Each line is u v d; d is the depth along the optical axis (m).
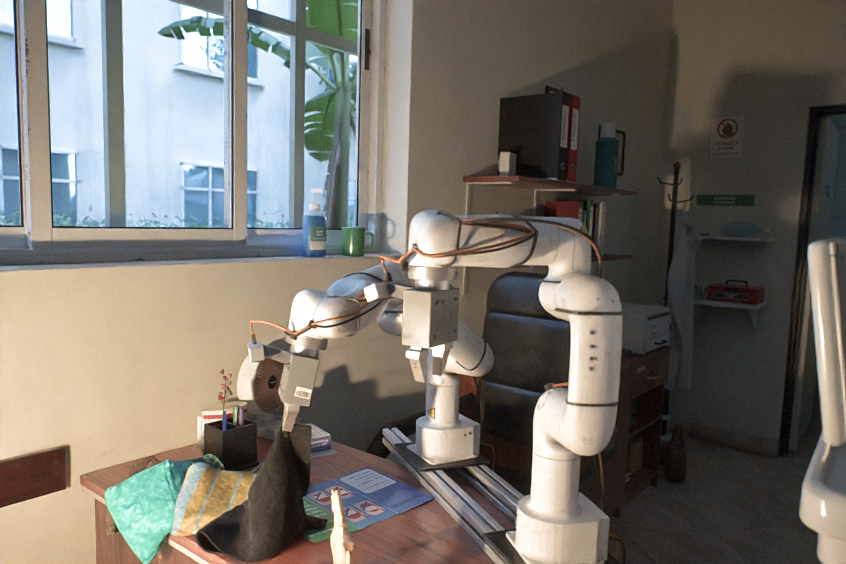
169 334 1.664
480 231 0.955
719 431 4.131
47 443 1.459
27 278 1.396
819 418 4.765
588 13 3.271
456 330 1.062
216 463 1.464
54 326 1.447
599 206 3.112
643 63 3.871
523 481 2.075
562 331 2.102
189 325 1.706
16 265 1.474
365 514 1.348
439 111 2.426
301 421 2.039
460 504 1.317
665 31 4.094
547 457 1.085
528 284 2.192
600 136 3.477
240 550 1.176
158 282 1.628
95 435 1.541
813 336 4.276
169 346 1.667
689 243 3.706
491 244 0.960
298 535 1.253
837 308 0.777
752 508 3.198
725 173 4.021
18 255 1.488
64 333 1.465
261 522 1.174
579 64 3.248
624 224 3.875
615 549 2.753
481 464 1.535
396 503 1.402
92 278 1.502
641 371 3.051
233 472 1.378
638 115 3.885
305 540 1.235
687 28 4.104
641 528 2.951
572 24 3.154
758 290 3.759
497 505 1.396
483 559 1.186
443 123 2.451
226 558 1.162
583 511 1.117
